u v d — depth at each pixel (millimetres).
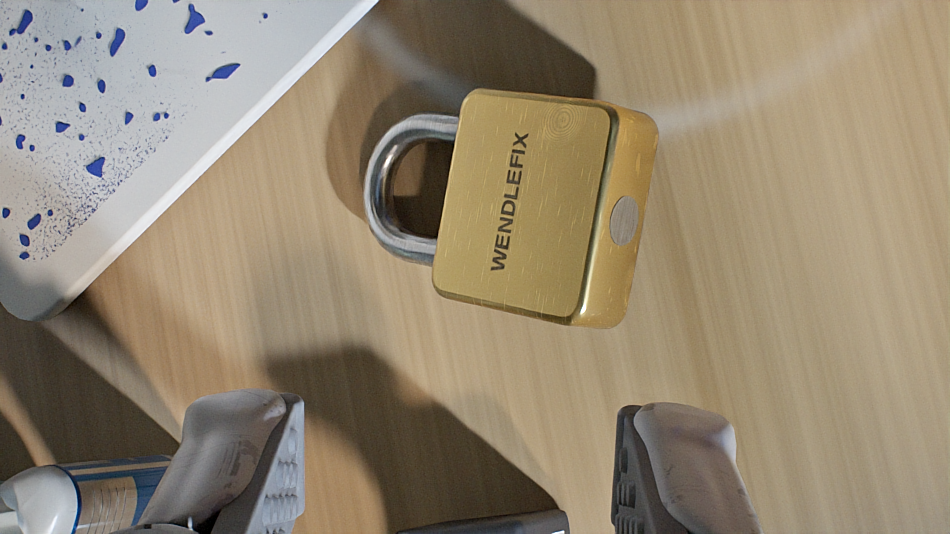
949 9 259
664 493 157
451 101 303
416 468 302
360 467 308
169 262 334
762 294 272
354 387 310
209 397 177
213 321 327
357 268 311
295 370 317
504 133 277
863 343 263
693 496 156
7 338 354
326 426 312
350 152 313
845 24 267
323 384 313
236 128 318
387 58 310
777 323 270
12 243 345
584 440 286
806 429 267
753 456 271
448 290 282
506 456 293
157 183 326
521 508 291
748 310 273
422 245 293
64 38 341
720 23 278
